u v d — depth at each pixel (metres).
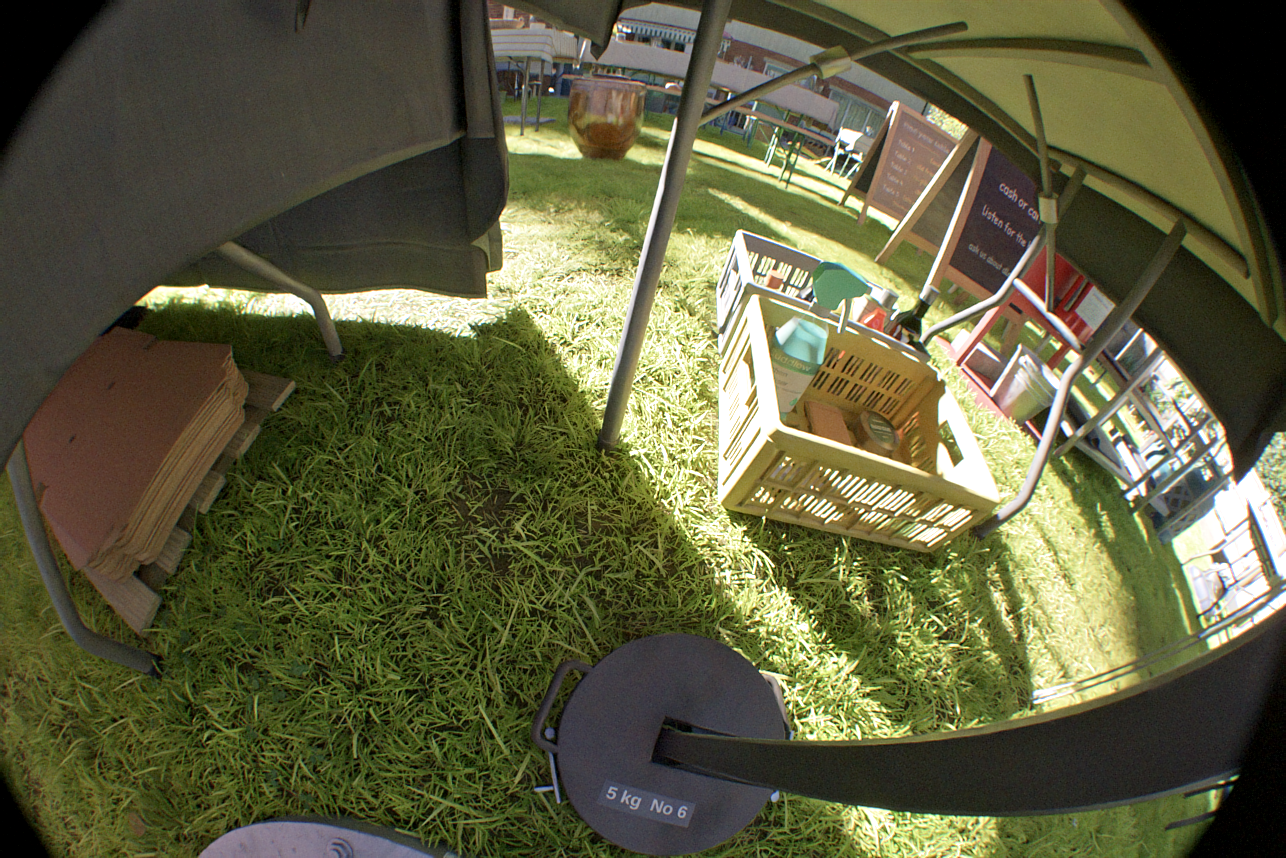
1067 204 0.311
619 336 0.684
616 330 0.689
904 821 0.262
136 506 0.235
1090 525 0.650
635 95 1.348
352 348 0.561
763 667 0.389
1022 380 0.791
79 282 0.056
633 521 0.478
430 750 0.280
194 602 0.272
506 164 0.370
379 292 0.684
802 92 1.711
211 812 0.156
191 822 0.135
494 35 1.308
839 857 0.248
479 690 0.331
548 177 1.332
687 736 0.253
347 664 0.301
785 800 0.276
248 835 0.146
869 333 0.580
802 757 0.124
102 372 0.314
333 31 0.120
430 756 0.281
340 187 0.450
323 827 0.183
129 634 0.223
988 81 0.261
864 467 0.385
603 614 0.401
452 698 0.313
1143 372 0.474
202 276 0.592
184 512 0.328
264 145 0.129
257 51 0.082
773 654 0.400
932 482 0.379
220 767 0.191
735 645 0.401
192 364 0.367
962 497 0.387
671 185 0.346
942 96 0.413
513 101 4.196
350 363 0.534
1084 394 1.628
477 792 0.253
